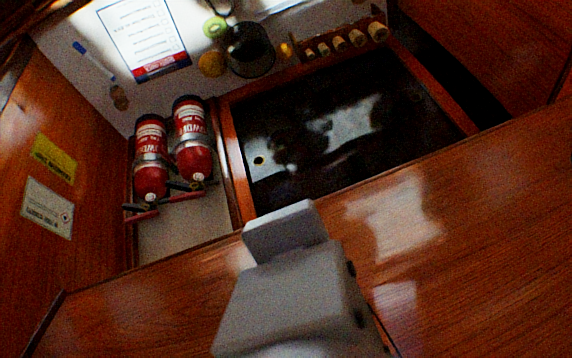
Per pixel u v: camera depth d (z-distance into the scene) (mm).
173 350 282
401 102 807
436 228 299
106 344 319
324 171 774
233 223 624
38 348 350
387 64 892
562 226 228
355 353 70
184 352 275
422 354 195
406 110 805
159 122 815
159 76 746
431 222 309
